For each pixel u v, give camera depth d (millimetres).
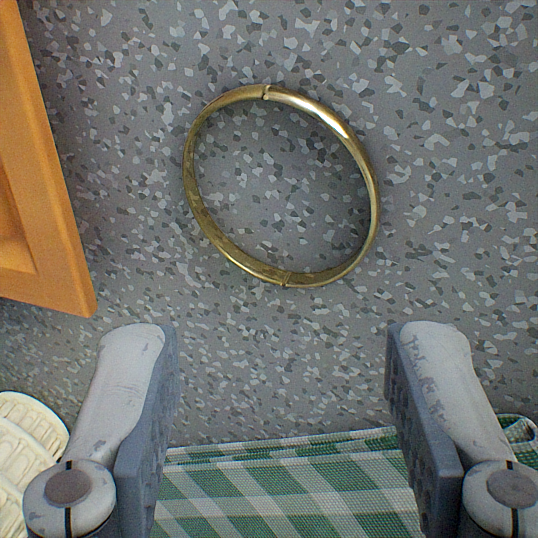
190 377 269
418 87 172
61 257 229
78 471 98
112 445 104
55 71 212
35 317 286
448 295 202
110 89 208
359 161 182
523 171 173
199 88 196
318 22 172
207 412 277
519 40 157
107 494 96
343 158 191
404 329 127
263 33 179
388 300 212
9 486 288
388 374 132
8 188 231
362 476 251
